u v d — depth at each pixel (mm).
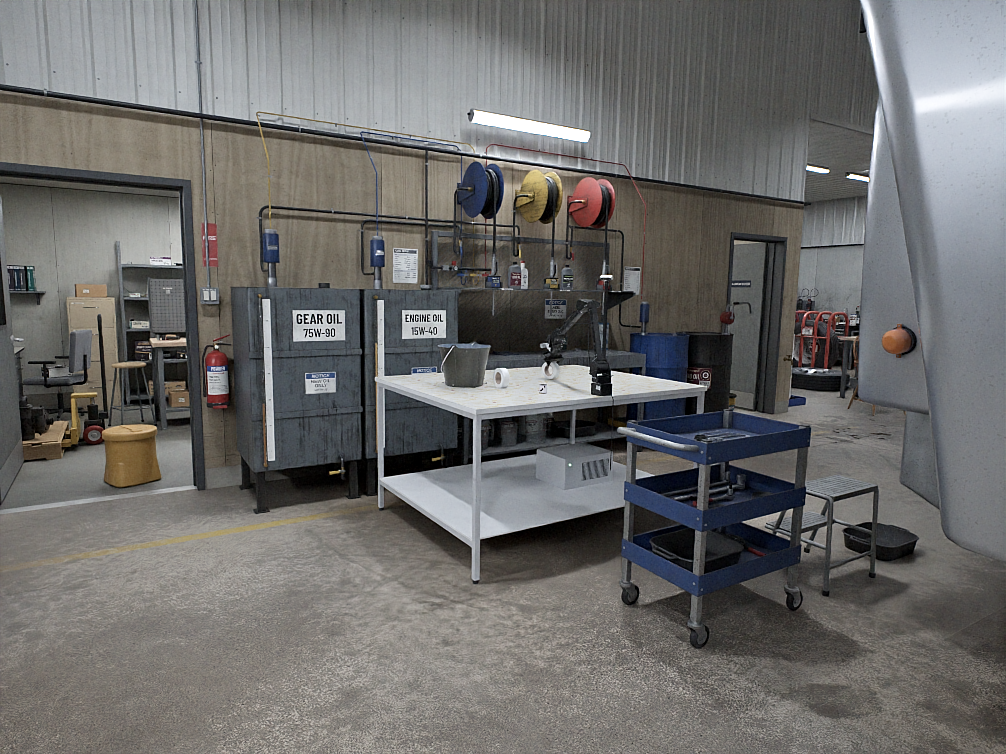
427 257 5210
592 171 5963
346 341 4257
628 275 6427
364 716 2174
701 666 2501
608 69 6012
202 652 2539
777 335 7784
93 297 7347
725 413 3187
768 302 7850
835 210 13871
